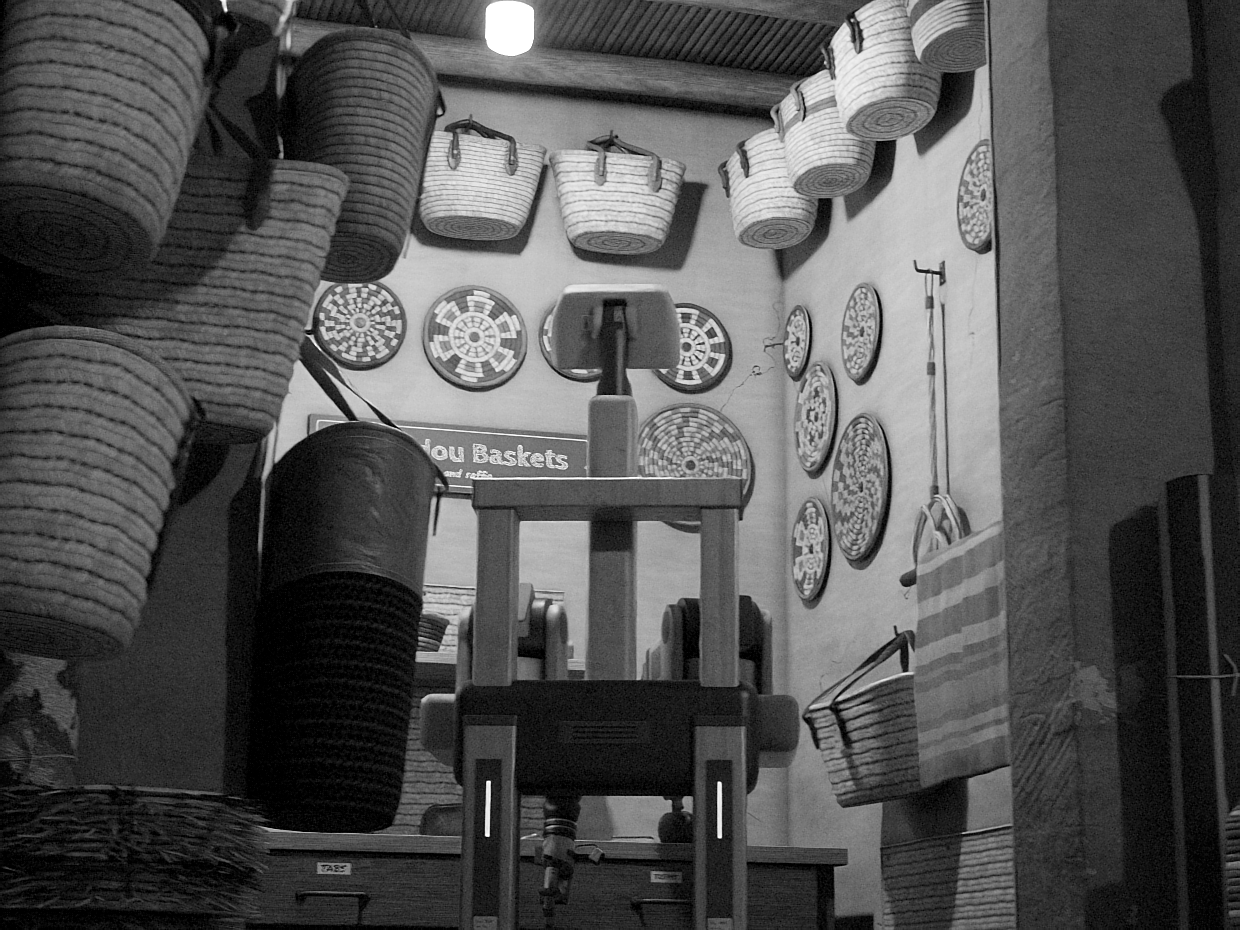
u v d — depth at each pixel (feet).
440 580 15.477
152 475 6.859
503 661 11.339
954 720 11.643
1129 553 9.735
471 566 15.558
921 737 12.094
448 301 15.906
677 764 11.158
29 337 6.666
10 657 8.023
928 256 13.979
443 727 11.584
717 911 10.938
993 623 11.308
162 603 8.582
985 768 11.289
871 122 13.815
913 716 12.912
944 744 11.700
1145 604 9.700
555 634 12.094
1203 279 10.159
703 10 15.151
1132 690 9.586
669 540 15.986
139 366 6.736
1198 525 9.348
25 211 7.033
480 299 15.979
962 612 11.619
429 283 15.950
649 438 16.077
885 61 13.442
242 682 8.590
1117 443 9.847
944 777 11.659
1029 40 10.437
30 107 6.827
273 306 8.262
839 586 15.077
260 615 8.742
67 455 6.644
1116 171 10.172
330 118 8.874
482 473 15.676
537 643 12.097
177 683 8.523
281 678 8.372
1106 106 10.228
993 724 11.199
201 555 8.663
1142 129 10.252
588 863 13.556
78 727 8.396
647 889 13.615
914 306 14.144
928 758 12.020
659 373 16.195
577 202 15.842
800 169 14.678
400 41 8.839
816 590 15.353
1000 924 12.256
